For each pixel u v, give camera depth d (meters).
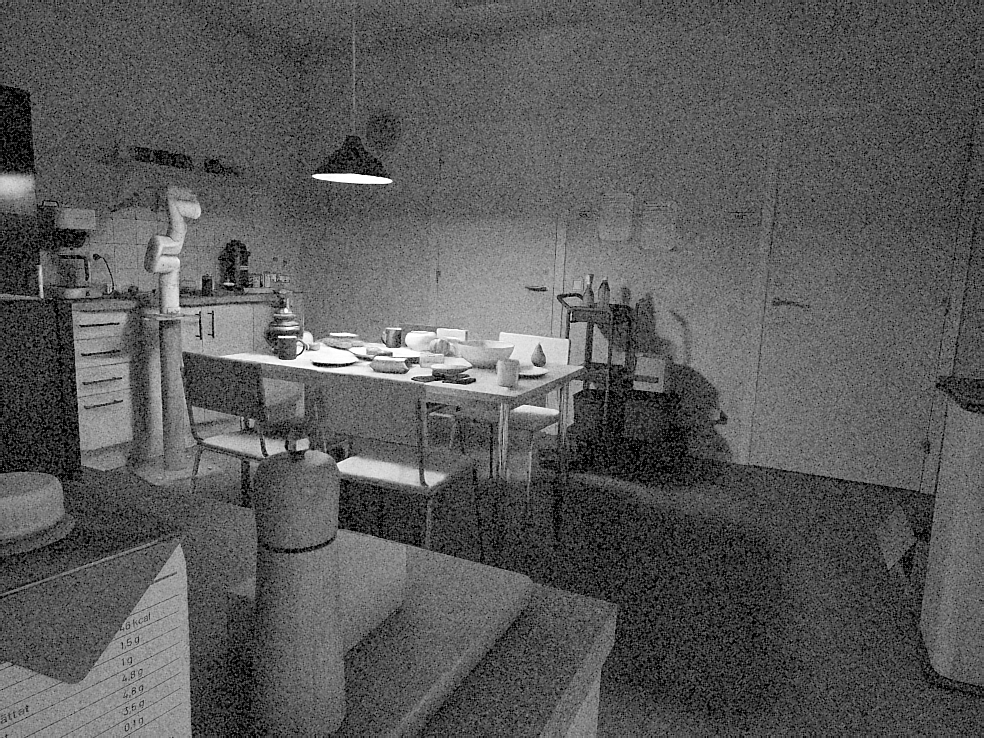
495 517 2.473
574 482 3.707
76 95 3.713
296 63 5.195
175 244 3.382
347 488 2.780
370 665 0.466
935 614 2.096
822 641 2.223
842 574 2.719
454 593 0.570
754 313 4.026
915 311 3.671
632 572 2.661
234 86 4.682
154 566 0.190
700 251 4.125
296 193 5.343
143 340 3.638
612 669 2.023
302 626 0.374
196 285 4.368
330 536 0.381
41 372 0.517
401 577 0.540
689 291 4.183
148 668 0.193
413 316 5.072
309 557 0.371
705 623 2.304
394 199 5.016
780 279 3.941
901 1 3.535
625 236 4.307
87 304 3.295
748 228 3.992
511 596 0.569
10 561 0.173
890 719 1.849
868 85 3.644
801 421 3.988
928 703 1.924
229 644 0.463
